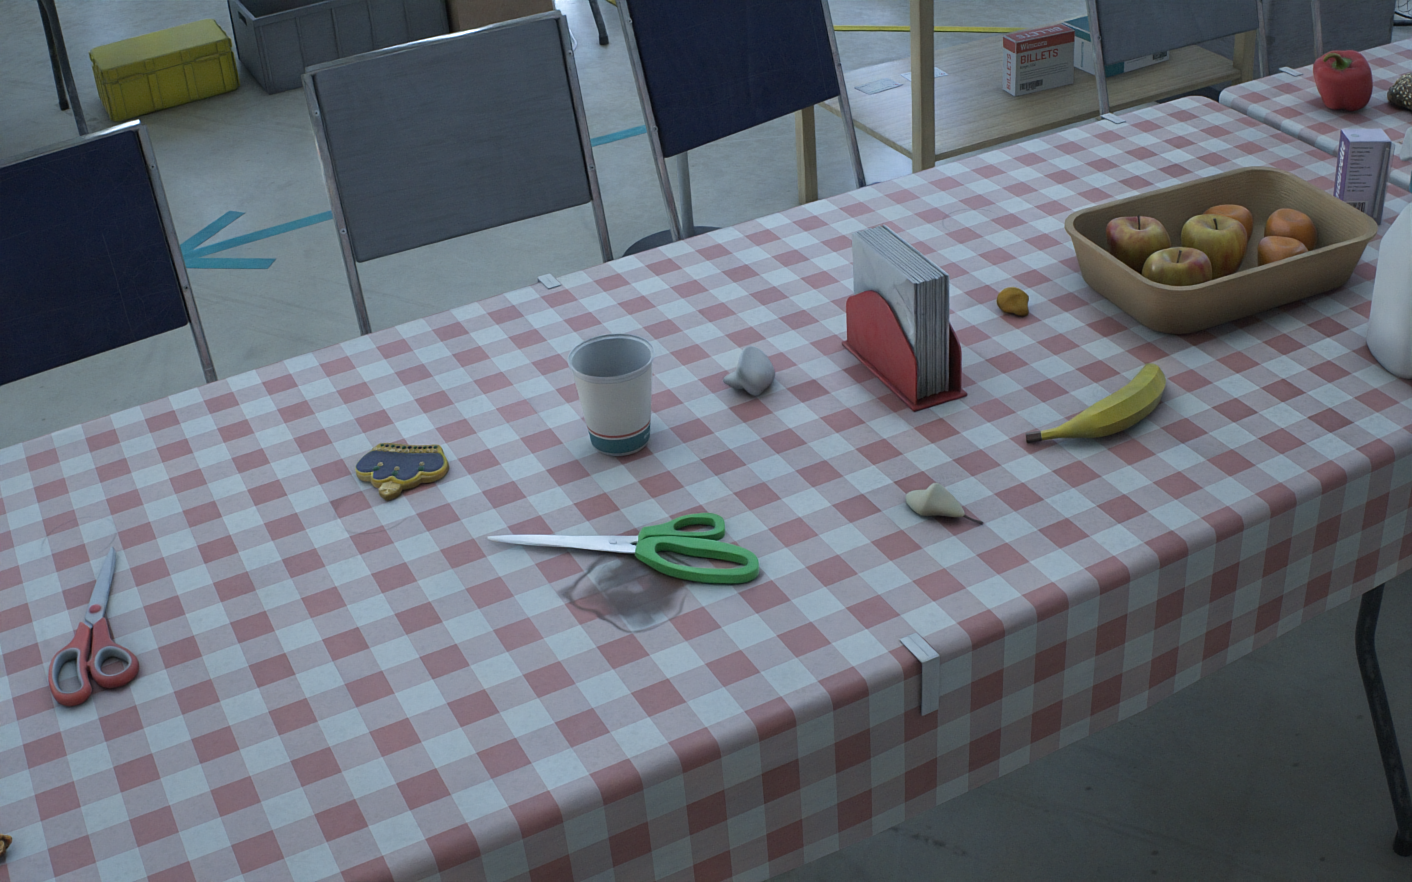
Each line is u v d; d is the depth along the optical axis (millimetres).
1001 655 1310
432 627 1345
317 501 1513
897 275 1535
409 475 1521
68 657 1335
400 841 1144
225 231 3849
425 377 1690
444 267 3585
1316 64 2099
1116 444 1492
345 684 1292
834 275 1810
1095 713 1404
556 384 1658
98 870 1134
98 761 1232
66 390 3263
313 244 3743
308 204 3938
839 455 1512
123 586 1423
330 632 1349
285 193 4008
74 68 5024
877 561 1375
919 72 3096
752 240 1897
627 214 3739
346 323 3403
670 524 1425
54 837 1164
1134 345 1638
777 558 1389
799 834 1292
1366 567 1509
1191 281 1632
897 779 1317
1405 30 4451
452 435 1592
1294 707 2232
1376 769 2115
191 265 3705
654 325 1745
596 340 1543
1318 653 2320
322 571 1421
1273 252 1684
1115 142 2063
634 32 2426
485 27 2262
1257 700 2251
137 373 3297
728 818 1246
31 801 1198
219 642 1347
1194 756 2172
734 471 1504
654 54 2448
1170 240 1803
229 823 1169
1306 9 3676
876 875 2048
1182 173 1973
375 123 2234
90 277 2086
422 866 1128
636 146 4069
